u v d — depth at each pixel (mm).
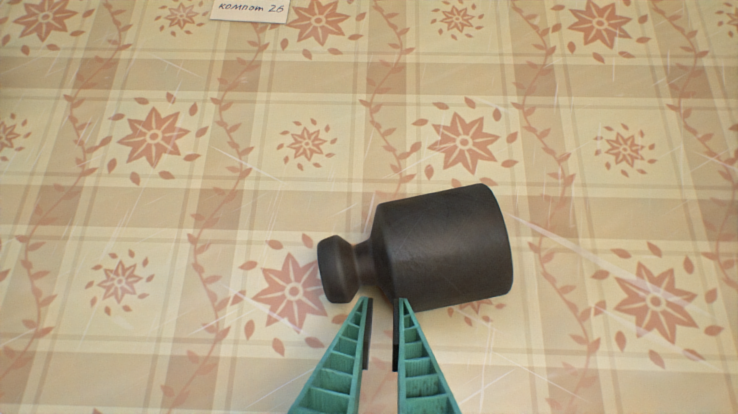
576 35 335
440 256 221
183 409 247
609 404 244
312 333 260
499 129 307
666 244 276
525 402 245
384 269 227
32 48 340
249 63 331
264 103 318
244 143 307
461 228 222
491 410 244
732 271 269
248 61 332
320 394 146
